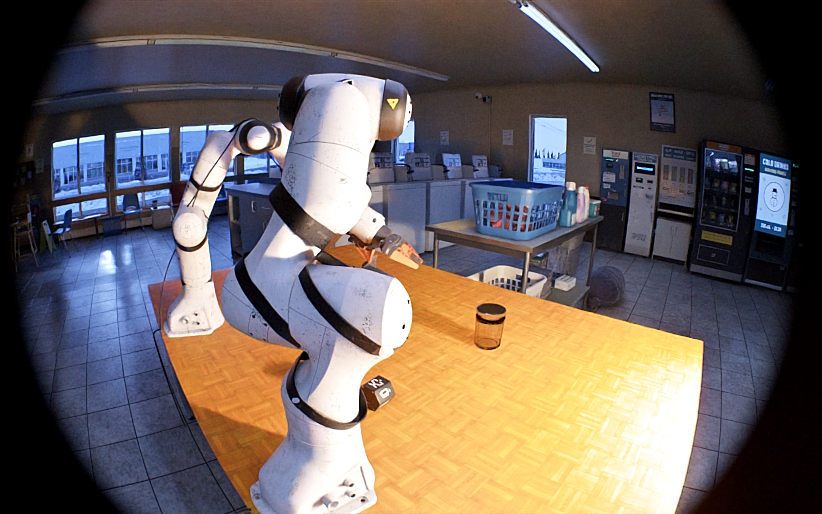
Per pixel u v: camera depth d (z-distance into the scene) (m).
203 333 0.959
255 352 0.902
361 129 0.442
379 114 0.525
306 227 0.406
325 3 2.653
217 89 5.875
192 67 4.060
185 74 4.345
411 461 0.559
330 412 0.418
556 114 5.562
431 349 0.972
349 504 0.442
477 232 1.983
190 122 6.564
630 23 2.357
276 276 0.399
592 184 5.331
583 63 4.019
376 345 0.376
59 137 4.276
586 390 0.734
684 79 3.444
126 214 5.406
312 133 0.414
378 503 0.457
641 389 0.694
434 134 7.528
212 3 2.227
